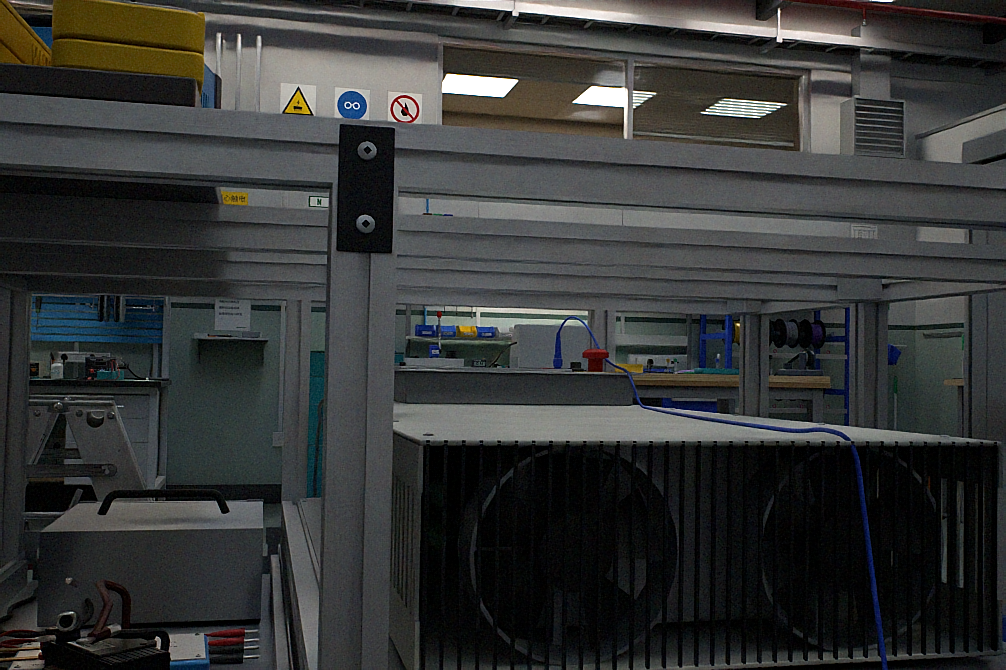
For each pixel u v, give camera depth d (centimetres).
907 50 734.1
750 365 192.4
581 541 71.7
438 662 72.9
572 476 75.6
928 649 78.9
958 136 715.6
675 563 75.1
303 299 174.0
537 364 332.5
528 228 105.3
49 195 94.9
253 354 648.7
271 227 100.1
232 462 643.9
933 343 736.4
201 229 97.9
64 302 619.3
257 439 647.7
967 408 174.0
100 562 135.5
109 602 91.2
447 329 669.8
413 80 677.2
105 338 623.6
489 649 76.6
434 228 103.0
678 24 694.3
